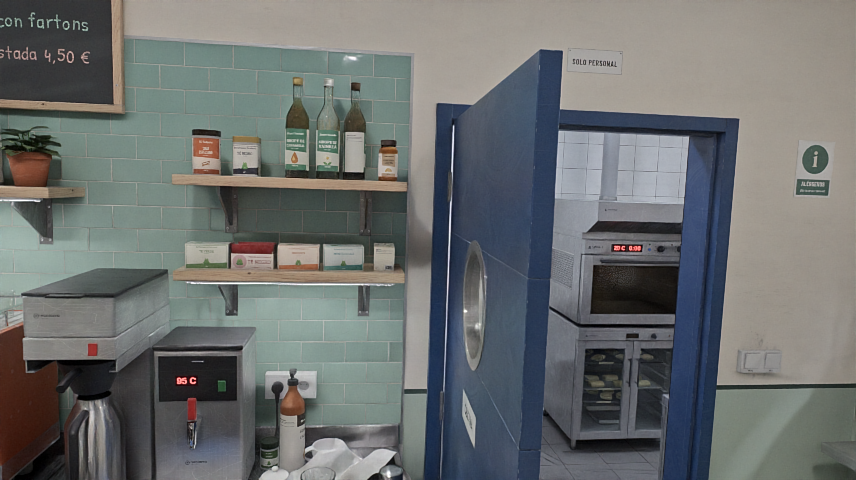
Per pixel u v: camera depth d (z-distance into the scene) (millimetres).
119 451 1502
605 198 4240
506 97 1128
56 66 1726
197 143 1677
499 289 1149
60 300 1344
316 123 1857
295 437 1712
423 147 1908
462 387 1585
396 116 1887
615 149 4201
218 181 1626
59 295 1329
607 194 4237
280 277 1676
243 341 1606
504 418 1080
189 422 1505
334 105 1858
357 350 1951
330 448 1876
